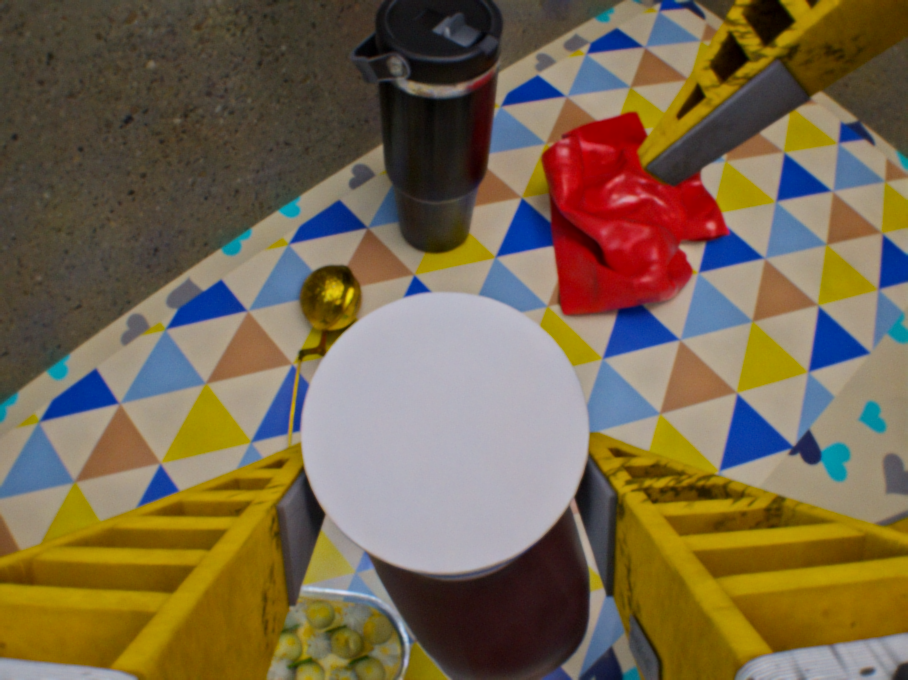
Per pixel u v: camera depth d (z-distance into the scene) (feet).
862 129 2.268
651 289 1.762
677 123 0.416
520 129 2.170
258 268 1.909
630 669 1.495
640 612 0.247
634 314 1.892
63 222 1.463
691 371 1.823
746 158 2.165
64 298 1.624
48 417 1.691
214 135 1.615
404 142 1.526
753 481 1.696
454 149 1.527
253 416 1.721
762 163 2.160
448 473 0.306
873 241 2.047
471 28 1.356
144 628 0.176
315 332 1.830
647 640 0.236
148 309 1.843
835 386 1.821
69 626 0.190
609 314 1.889
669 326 1.880
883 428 1.774
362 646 1.380
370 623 1.372
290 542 0.292
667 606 0.212
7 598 0.190
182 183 1.651
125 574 0.222
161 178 1.590
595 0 2.353
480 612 0.534
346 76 1.791
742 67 0.383
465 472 0.306
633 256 1.792
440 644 0.556
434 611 0.532
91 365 1.764
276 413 1.727
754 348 1.862
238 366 1.778
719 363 1.837
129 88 1.346
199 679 0.188
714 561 0.222
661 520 0.247
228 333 1.818
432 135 1.478
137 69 1.326
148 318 1.831
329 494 0.304
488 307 0.331
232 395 1.743
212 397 1.738
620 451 0.351
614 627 1.533
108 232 1.585
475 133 1.516
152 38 1.299
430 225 1.810
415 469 0.307
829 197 2.114
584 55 2.338
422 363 0.323
